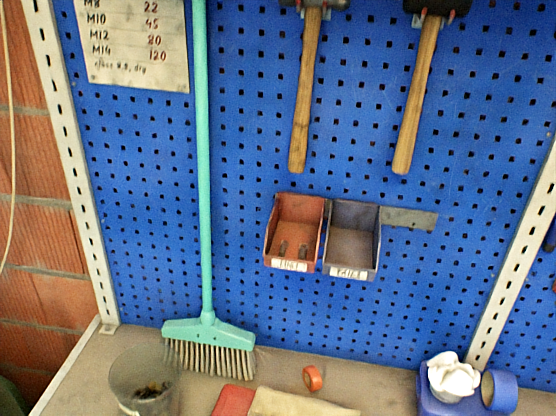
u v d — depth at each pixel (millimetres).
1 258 1351
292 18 817
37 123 1077
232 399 1104
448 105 858
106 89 950
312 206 1013
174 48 876
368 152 935
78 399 1151
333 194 1001
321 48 838
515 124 858
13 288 1422
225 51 868
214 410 1081
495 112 851
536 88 817
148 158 1026
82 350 1272
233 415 1070
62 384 1183
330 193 1001
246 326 1277
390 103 873
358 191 988
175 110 951
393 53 823
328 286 1149
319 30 776
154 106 954
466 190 947
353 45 826
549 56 830
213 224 1099
